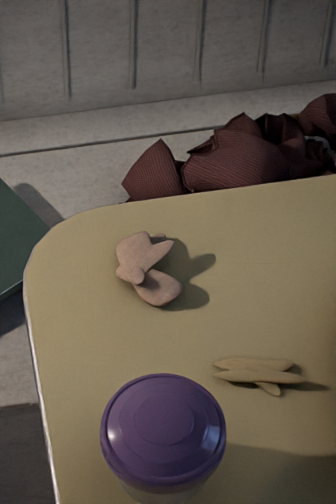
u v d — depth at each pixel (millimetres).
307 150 1355
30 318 900
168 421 768
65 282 919
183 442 763
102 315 903
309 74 1471
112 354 883
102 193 1374
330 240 947
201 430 770
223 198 969
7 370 1238
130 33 1365
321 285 922
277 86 1478
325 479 828
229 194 972
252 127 1340
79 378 871
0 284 1250
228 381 872
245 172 1282
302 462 836
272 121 1355
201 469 761
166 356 883
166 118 1442
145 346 888
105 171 1393
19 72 1380
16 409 1219
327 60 1458
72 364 878
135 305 908
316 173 1346
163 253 917
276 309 909
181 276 925
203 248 940
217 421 780
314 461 836
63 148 1418
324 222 957
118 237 945
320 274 928
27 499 1446
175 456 759
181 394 784
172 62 1413
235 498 819
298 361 883
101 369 876
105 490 821
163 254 917
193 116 1445
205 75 1440
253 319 903
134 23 1354
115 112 1446
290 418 855
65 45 1358
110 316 902
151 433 764
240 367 872
